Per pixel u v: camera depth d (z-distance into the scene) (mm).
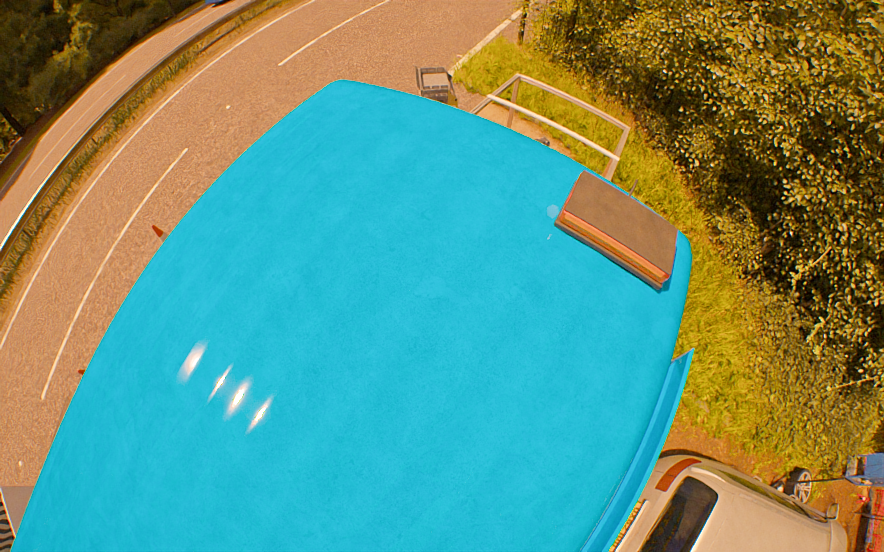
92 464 541
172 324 807
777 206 2889
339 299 851
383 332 823
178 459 617
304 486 638
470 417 743
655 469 2230
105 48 8090
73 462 527
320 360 781
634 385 783
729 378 2952
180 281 881
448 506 643
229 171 1109
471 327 836
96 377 698
